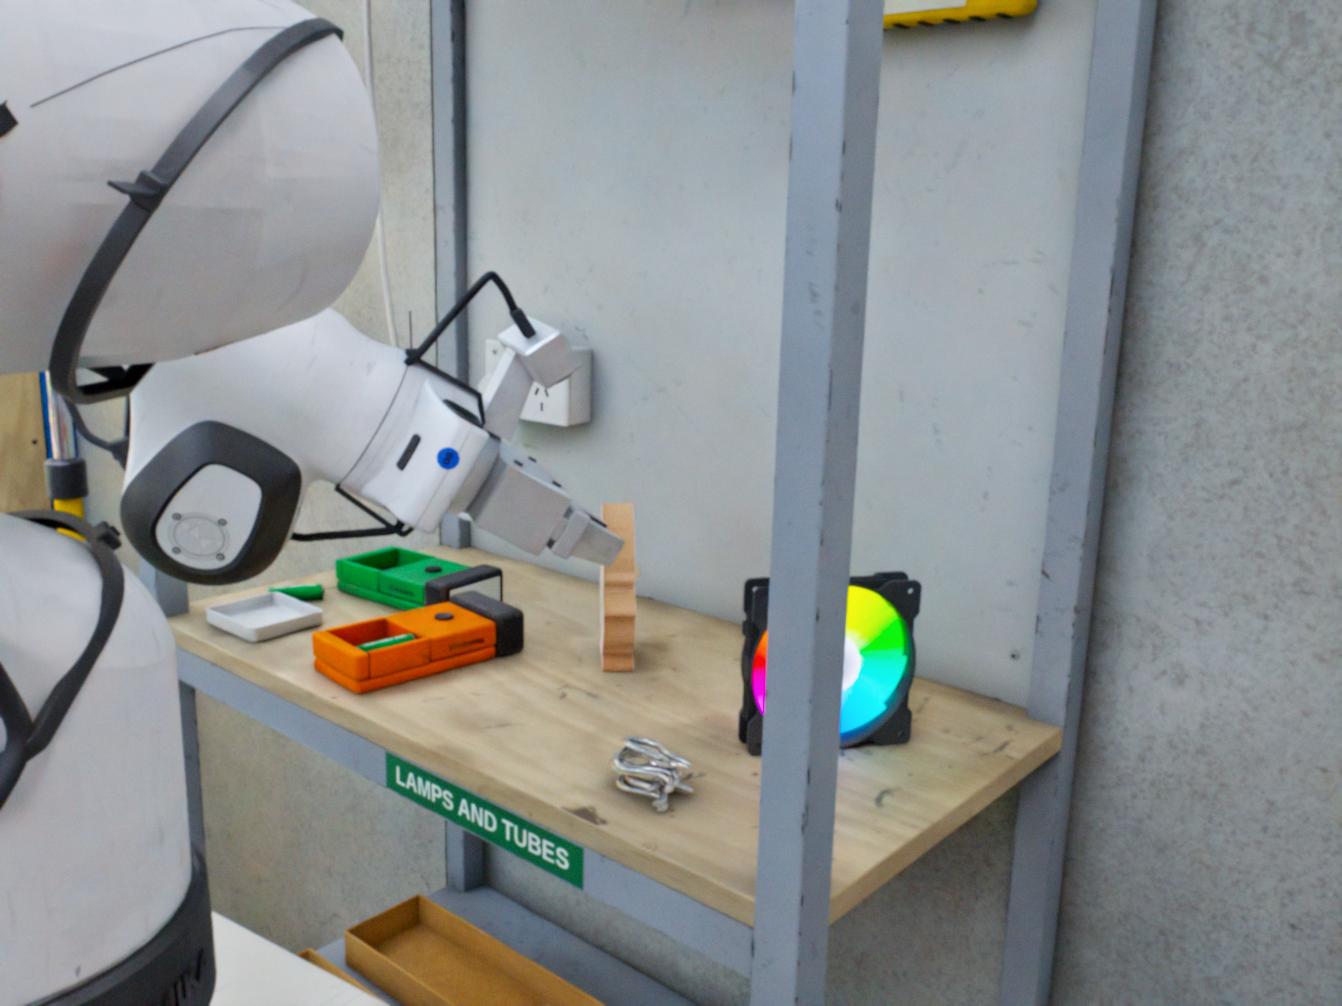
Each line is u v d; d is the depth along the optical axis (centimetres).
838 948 109.5
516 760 79.6
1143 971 90.3
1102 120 78.7
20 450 194.2
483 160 120.8
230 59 28.3
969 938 100.1
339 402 64.3
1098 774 90.3
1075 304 81.7
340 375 64.3
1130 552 86.1
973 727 86.9
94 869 28.0
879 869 68.0
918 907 103.0
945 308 89.9
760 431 103.1
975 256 87.7
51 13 25.0
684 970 123.4
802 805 60.4
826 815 62.1
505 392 69.8
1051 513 85.2
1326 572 77.8
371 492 65.7
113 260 25.6
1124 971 91.4
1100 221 79.8
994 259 86.7
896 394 93.7
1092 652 89.1
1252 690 82.0
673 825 71.4
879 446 95.5
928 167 89.0
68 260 26.0
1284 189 76.0
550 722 85.8
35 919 27.0
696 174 103.4
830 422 56.1
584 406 115.1
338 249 32.5
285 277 31.3
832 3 52.4
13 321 26.2
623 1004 120.5
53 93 24.7
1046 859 89.6
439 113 121.7
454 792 80.3
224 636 101.6
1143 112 79.3
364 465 65.6
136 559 192.9
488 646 97.3
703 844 69.3
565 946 130.0
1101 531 87.3
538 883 137.1
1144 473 84.6
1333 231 74.6
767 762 61.5
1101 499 85.2
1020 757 82.1
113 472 193.6
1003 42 83.8
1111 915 91.4
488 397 70.5
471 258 124.3
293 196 30.1
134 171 26.4
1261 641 81.1
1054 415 85.6
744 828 71.3
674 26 102.5
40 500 197.9
